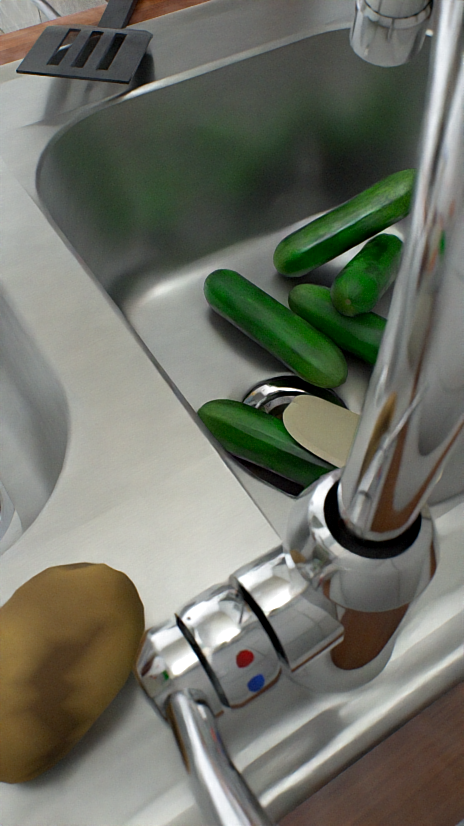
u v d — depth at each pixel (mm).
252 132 553
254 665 188
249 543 288
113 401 328
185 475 306
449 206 103
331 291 517
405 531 175
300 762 239
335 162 620
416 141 585
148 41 475
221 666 185
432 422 129
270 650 190
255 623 191
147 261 584
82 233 507
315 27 523
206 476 306
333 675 244
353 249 632
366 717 247
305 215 645
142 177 524
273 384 559
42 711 216
